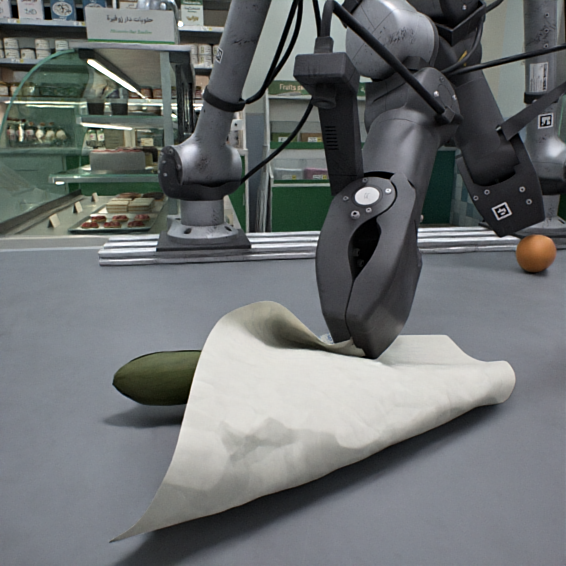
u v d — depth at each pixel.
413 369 0.324
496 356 0.425
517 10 4.720
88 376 0.385
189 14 4.075
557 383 0.379
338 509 0.249
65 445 0.299
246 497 0.230
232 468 0.227
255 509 0.249
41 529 0.236
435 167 5.978
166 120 1.767
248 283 0.630
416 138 0.431
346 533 0.234
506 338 0.463
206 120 0.687
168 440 0.305
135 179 1.802
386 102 0.475
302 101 4.638
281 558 0.220
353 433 0.264
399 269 0.350
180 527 0.237
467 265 0.726
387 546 0.227
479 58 0.664
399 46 0.454
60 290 0.597
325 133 0.386
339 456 0.256
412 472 0.277
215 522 0.241
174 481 0.212
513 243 0.822
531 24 0.757
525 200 0.647
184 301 0.560
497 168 0.647
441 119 0.445
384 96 0.482
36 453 0.292
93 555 0.221
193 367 0.323
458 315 0.522
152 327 0.484
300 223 4.407
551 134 0.812
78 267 0.700
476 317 0.517
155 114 2.027
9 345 0.440
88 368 0.398
